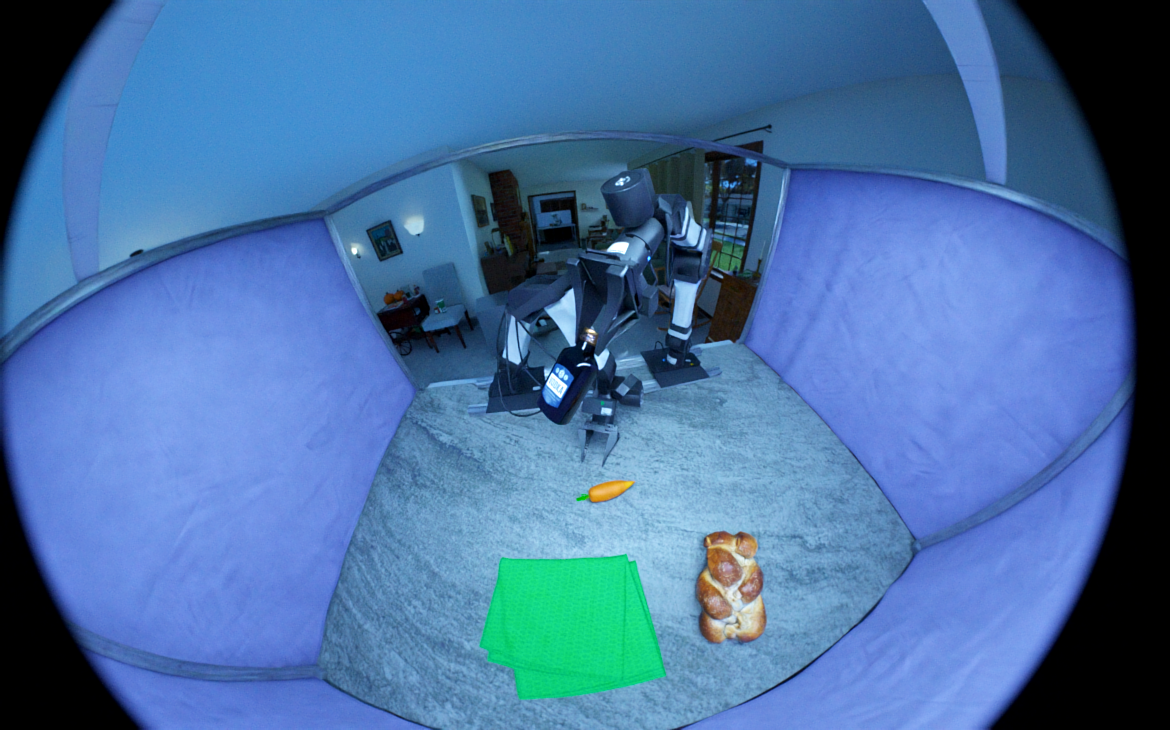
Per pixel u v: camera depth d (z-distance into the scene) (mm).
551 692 121
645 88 1001
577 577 282
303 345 336
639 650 167
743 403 571
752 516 318
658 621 210
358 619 174
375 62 373
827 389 427
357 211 1820
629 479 460
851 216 268
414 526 378
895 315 215
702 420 557
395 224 2040
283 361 281
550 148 2511
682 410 599
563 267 5234
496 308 2055
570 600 250
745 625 144
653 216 255
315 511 264
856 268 296
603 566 292
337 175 1252
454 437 606
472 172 2501
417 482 478
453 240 2304
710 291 2444
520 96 1070
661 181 2641
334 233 402
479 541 363
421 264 2405
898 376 212
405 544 338
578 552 340
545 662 162
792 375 565
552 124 1679
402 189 1821
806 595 150
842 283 346
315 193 1323
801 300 498
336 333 446
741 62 503
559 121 1620
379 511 396
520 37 498
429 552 332
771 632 129
